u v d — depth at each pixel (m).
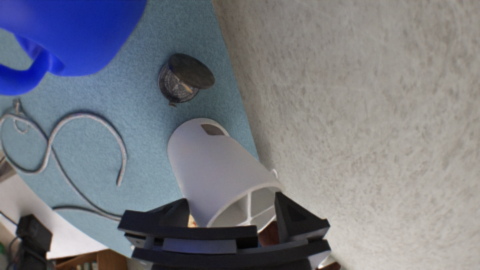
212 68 0.196
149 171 0.204
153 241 0.074
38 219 0.156
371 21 0.080
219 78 0.207
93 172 0.157
